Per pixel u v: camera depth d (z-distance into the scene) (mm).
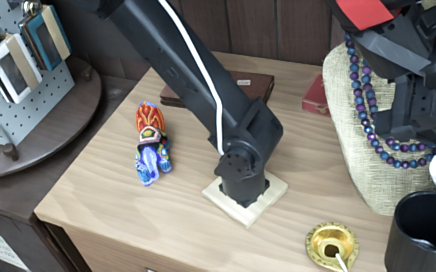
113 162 740
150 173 669
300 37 821
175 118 795
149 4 485
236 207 629
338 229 569
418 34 366
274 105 783
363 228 591
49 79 955
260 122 550
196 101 523
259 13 821
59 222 679
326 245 574
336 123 567
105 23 996
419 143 548
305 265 566
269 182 639
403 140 369
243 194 612
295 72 838
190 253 601
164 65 508
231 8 838
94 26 1017
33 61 905
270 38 850
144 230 637
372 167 573
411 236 560
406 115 376
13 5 832
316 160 683
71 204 689
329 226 572
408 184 576
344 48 539
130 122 804
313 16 780
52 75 960
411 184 576
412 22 360
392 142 545
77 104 977
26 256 1048
